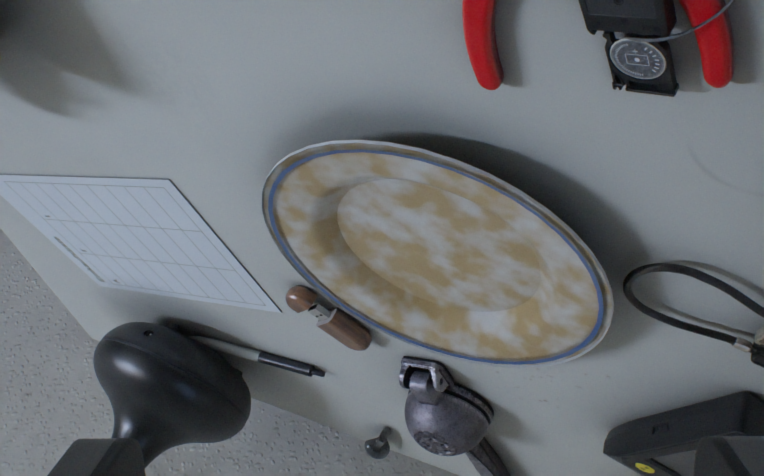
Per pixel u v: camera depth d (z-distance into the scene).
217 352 0.717
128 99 0.424
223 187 0.462
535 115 0.313
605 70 0.281
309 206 0.410
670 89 0.268
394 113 0.346
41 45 0.414
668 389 0.449
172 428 0.654
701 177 0.305
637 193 0.327
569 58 0.283
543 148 0.327
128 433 0.654
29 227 0.645
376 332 0.543
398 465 0.775
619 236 0.354
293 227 0.433
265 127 0.394
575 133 0.313
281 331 0.612
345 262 0.455
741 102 0.269
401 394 0.621
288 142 0.397
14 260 0.959
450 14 0.288
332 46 0.327
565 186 0.341
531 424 0.567
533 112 0.312
